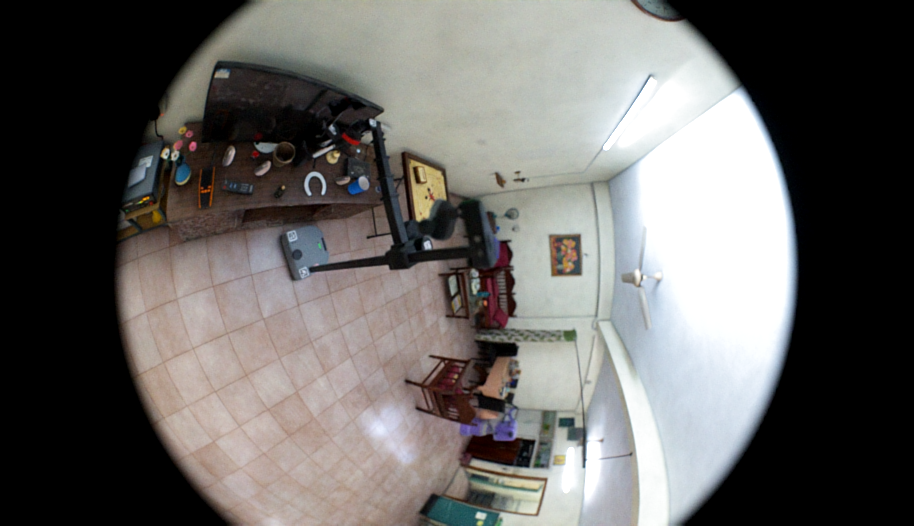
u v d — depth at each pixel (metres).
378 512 1.082
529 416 4.417
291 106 0.373
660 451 0.566
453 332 3.380
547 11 0.189
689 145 0.548
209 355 0.453
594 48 0.300
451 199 3.570
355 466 1.190
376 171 1.232
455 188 3.112
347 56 0.355
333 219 1.466
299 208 0.970
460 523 1.410
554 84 0.639
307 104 0.408
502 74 0.611
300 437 0.860
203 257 0.498
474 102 0.861
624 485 0.744
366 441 1.432
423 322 2.607
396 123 0.975
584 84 0.576
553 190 3.410
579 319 3.609
